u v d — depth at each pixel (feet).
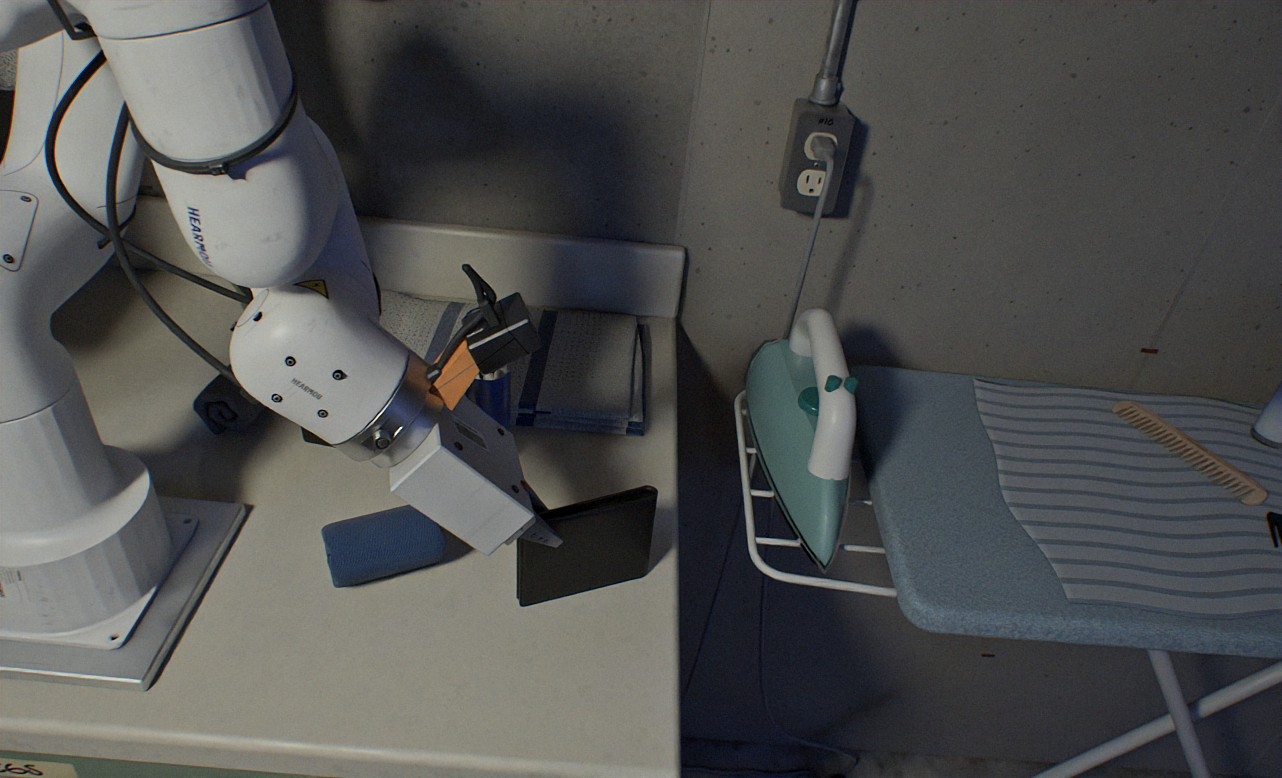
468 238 3.225
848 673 4.847
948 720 5.097
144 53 1.253
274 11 2.826
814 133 2.854
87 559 1.893
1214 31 2.794
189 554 2.207
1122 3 2.751
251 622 2.113
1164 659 3.192
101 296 3.171
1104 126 2.988
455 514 1.817
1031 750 5.269
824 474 2.510
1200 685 4.852
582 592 2.291
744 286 3.400
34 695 1.902
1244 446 3.112
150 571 2.066
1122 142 3.020
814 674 4.858
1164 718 3.813
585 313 3.396
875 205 3.185
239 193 1.382
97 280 3.253
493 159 3.115
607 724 1.989
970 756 5.320
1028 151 3.049
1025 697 4.949
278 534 2.346
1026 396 3.229
